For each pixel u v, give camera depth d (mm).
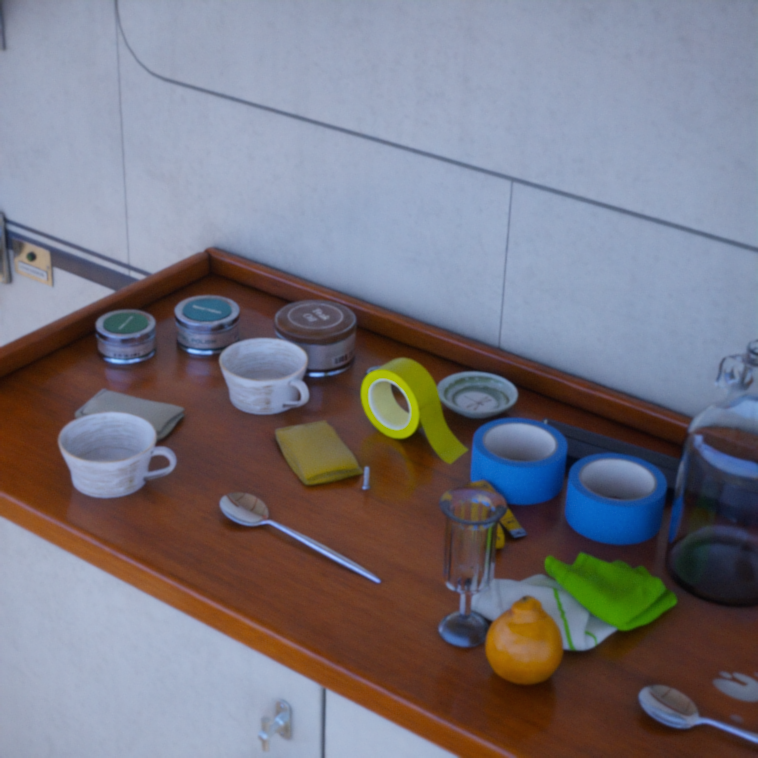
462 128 1767
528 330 1832
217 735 1572
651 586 1459
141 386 1825
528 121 1709
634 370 1761
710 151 1587
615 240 1708
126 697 1649
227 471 1667
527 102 1700
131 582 1536
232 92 1964
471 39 1712
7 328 2479
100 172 2190
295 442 1695
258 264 2053
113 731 1693
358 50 1814
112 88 2106
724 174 1587
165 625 1550
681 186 1624
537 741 1308
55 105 2193
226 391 1821
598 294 1750
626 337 1750
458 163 1795
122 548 1537
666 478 1652
